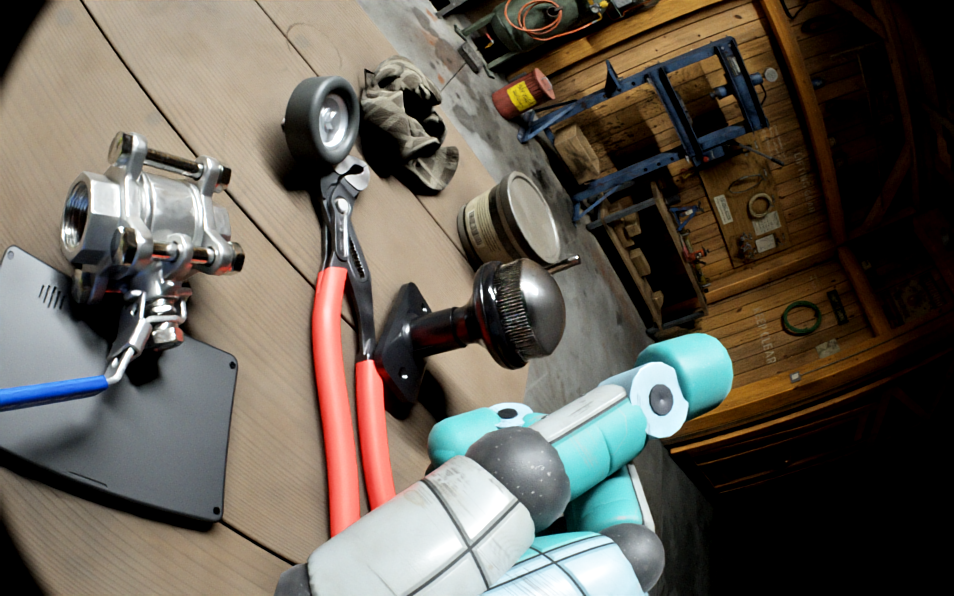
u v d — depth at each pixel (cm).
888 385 279.1
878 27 212.9
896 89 245.9
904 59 213.2
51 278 13.5
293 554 20.8
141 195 14.4
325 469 24.6
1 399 7.5
